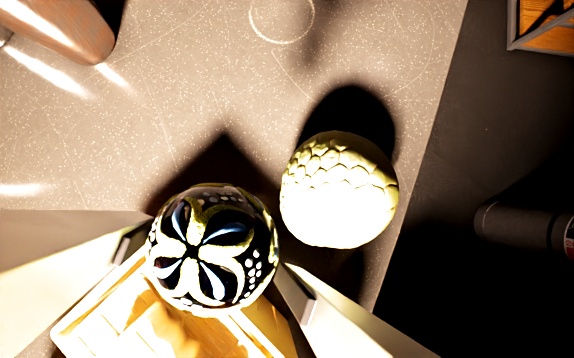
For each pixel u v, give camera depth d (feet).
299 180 0.731
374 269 0.961
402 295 3.785
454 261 3.799
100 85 1.028
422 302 3.772
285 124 1.002
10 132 1.025
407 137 0.989
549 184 3.838
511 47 3.895
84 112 1.023
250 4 1.036
